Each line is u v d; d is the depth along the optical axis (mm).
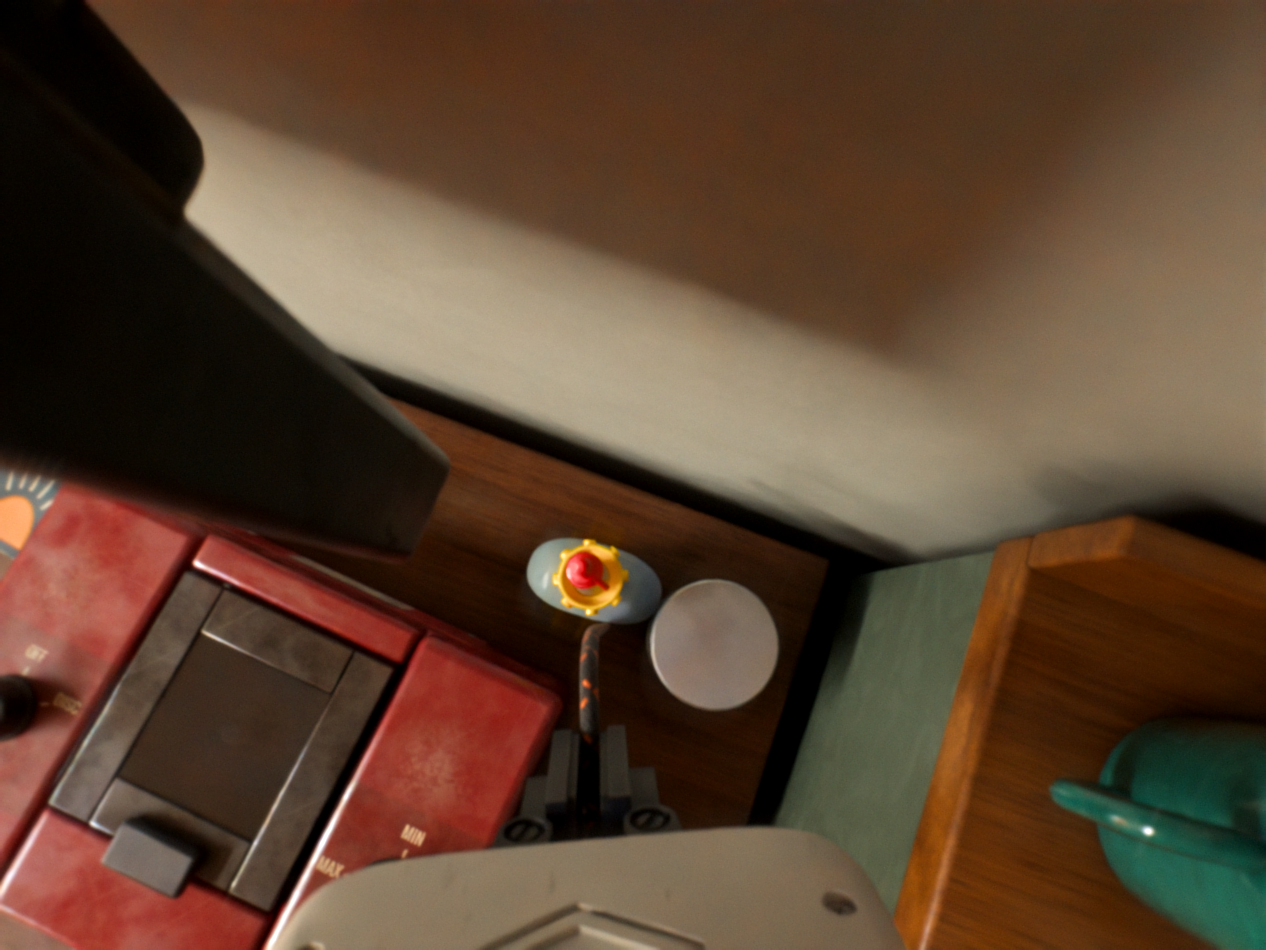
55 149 54
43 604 412
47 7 111
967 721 299
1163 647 298
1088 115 133
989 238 174
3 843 387
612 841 138
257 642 409
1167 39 115
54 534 420
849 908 122
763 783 571
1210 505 271
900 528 467
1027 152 146
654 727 512
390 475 142
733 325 270
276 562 426
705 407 374
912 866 299
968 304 204
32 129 52
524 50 170
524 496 540
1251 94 119
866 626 471
